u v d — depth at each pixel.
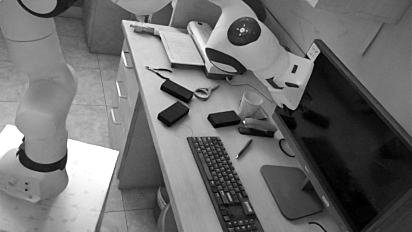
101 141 2.135
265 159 1.314
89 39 2.666
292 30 1.567
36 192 1.090
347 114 1.021
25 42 0.788
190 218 1.024
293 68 0.816
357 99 0.991
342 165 1.033
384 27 1.155
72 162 1.240
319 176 1.114
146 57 1.554
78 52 2.699
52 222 1.062
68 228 1.064
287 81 0.815
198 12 1.846
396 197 0.877
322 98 1.110
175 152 1.195
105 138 2.162
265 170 1.254
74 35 2.844
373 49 1.191
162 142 1.209
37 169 1.039
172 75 1.517
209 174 1.145
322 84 1.112
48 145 0.984
